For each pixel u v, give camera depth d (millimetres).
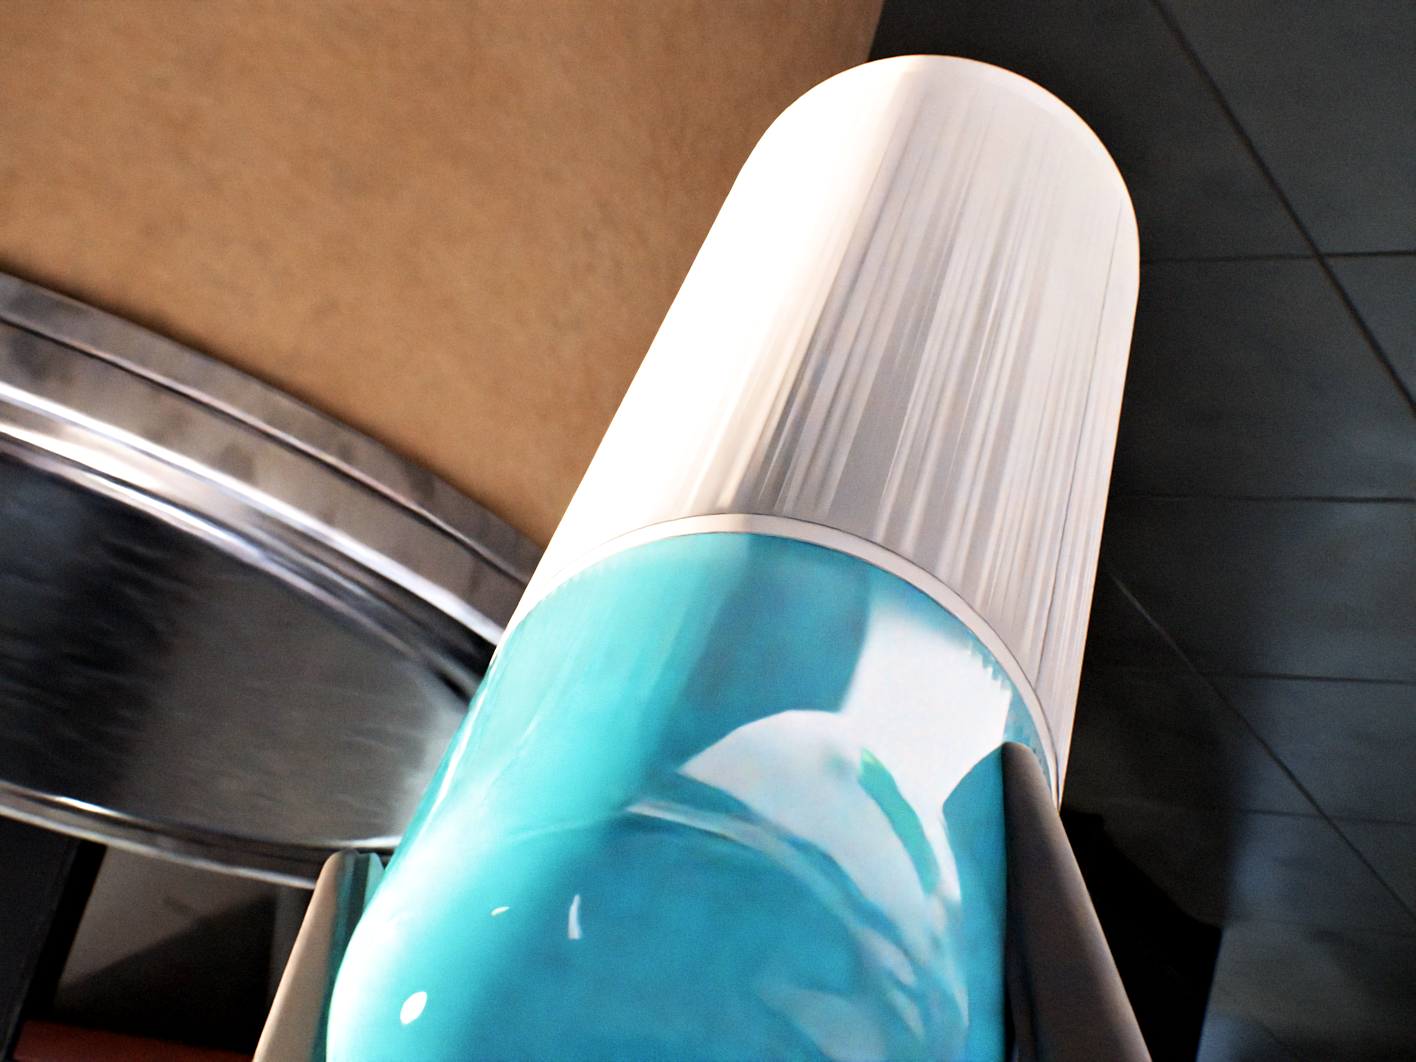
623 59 976
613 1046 148
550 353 943
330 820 1199
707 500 180
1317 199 2288
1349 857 3750
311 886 1317
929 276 213
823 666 163
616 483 190
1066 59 2201
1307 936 4120
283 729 1087
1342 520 2820
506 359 928
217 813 1243
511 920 148
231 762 1155
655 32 990
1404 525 2792
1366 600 2981
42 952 2736
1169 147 2277
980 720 169
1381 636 3056
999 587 182
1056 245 230
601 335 964
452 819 155
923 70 253
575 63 960
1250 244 2381
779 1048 147
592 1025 148
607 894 147
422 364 904
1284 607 3055
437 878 151
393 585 921
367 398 889
